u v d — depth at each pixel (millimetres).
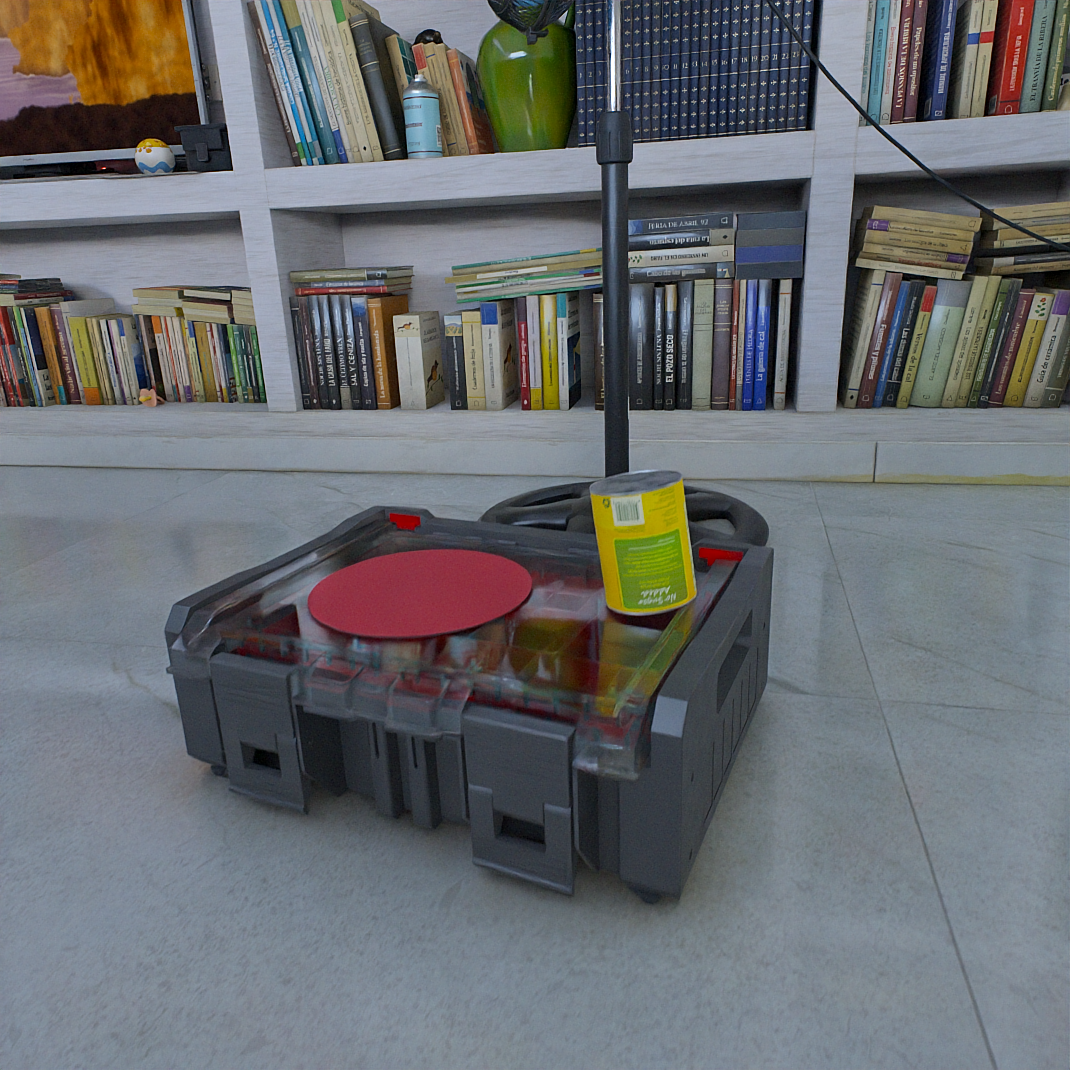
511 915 581
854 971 527
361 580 780
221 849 659
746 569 736
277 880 624
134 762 779
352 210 1827
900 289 1489
